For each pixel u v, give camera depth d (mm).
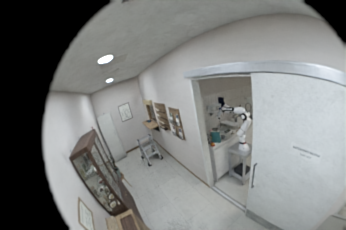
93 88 2295
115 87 3517
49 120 387
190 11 576
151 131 4869
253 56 894
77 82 998
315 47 464
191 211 2156
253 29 751
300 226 1013
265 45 764
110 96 3489
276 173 1133
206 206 2226
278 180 1138
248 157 3335
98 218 876
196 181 2854
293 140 884
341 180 553
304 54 569
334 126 560
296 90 718
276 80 807
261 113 1036
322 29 298
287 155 973
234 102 3321
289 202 1093
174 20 682
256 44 815
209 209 2157
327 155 659
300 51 580
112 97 3553
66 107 937
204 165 2371
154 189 2734
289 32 554
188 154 2760
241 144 2346
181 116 2304
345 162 513
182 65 1669
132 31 625
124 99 3885
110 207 1341
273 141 1044
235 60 1043
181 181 2906
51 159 362
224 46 1047
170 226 1877
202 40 1198
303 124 770
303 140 810
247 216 1855
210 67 1225
